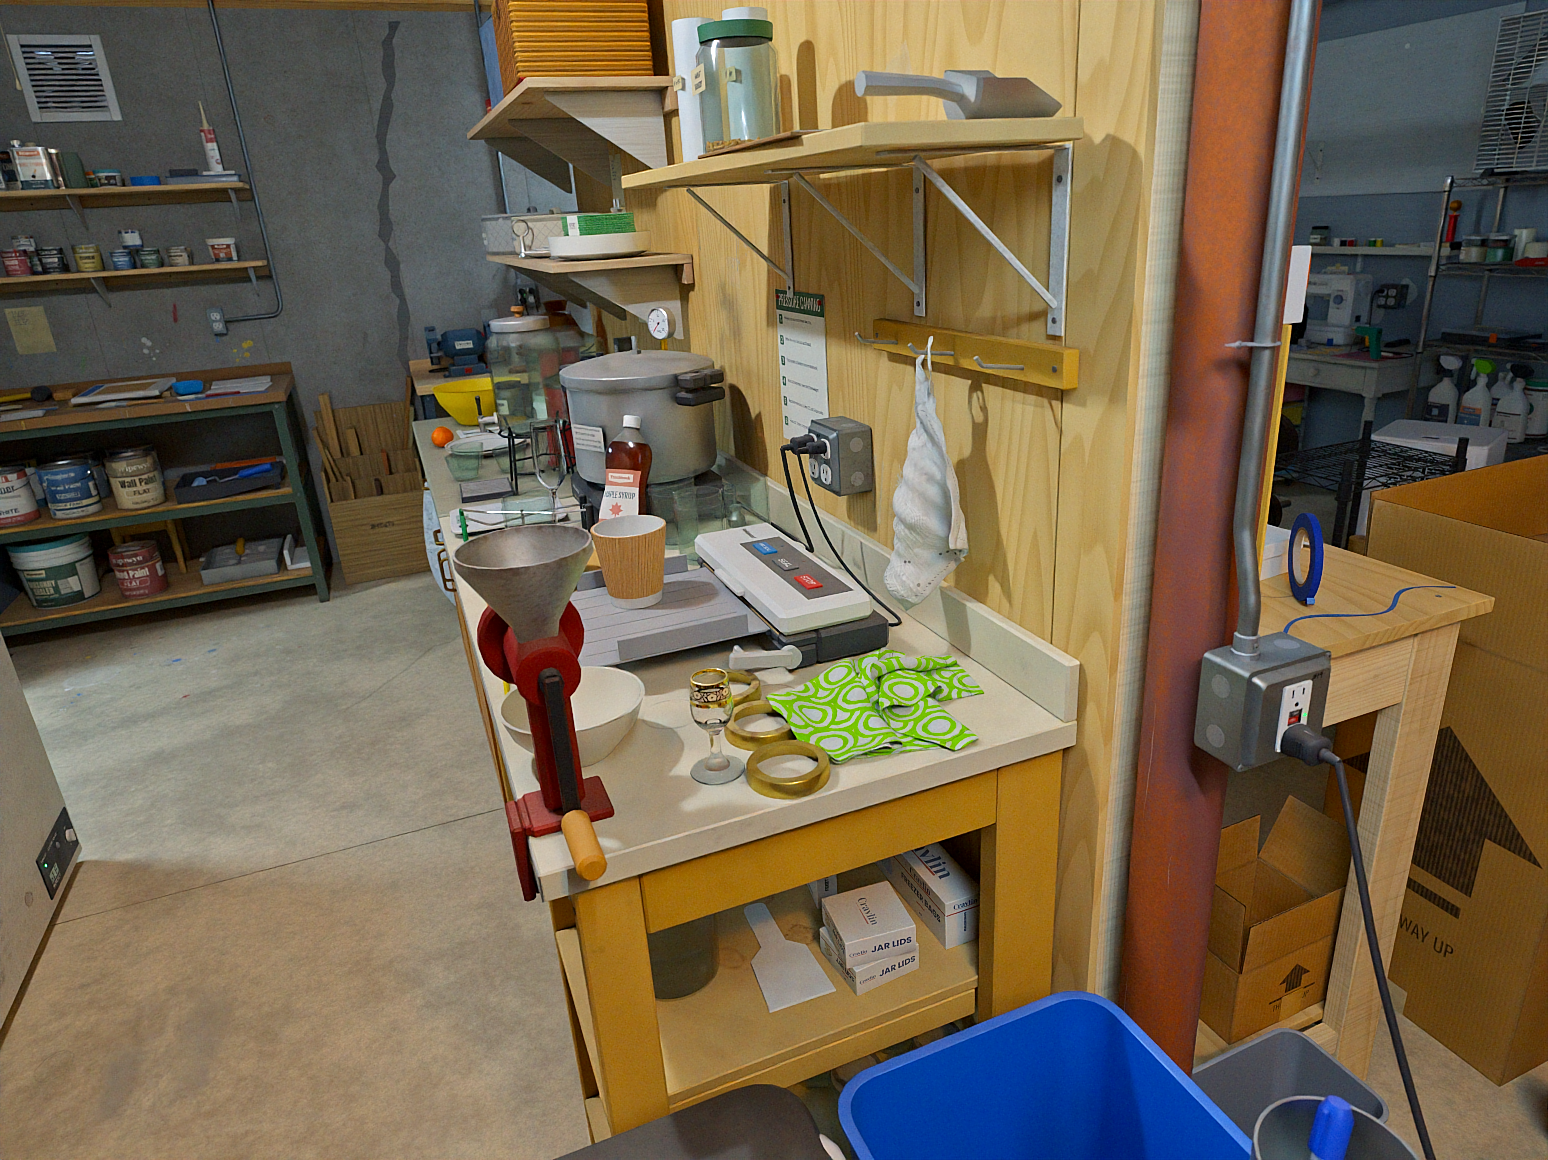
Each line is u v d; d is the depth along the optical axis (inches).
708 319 80.99
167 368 163.72
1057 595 43.00
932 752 41.36
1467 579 60.36
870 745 41.22
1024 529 44.40
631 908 37.95
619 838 36.83
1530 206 149.37
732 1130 36.99
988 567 47.84
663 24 77.65
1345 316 169.94
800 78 56.92
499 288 179.95
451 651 141.55
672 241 86.27
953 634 50.74
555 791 37.52
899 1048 60.91
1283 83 29.14
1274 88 30.09
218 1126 67.57
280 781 110.18
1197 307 33.23
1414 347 163.71
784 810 38.38
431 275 174.89
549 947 82.48
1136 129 33.70
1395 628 50.51
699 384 68.68
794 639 48.38
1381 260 172.85
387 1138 65.94
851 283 55.77
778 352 68.01
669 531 72.48
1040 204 39.14
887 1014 47.59
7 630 147.16
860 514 60.46
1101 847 43.90
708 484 73.56
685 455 71.81
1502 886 62.10
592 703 44.68
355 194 166.48
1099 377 37.81
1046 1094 44.92
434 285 175.58
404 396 179.36
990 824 44.15
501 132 106.52
